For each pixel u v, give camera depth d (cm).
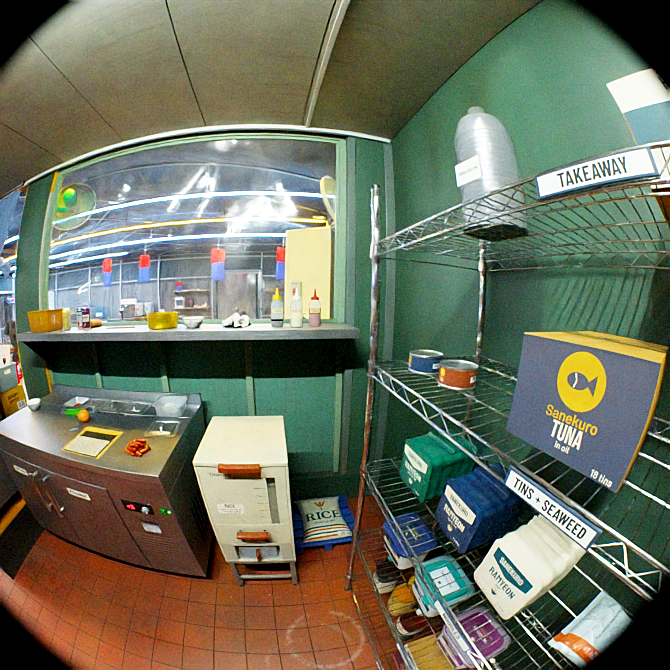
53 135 56.8
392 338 154.9
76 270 499.6
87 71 31.1
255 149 180.5
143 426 99.3
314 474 163.8
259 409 152.4
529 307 60.1
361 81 81.2
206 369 142.7
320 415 160.7
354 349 151.1
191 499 94.7
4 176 52.3
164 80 62.0
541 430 23.8
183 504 84.2
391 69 70.1
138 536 71.1
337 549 120.5
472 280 85.1
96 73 35.8
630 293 27.8
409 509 122.5
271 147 176.2
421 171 109.3
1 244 78.6
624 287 29.3
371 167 136.5
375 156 135.7
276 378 151.7
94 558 67.9
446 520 44.8
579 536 10.5
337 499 154.5
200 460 74.3
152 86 63.0
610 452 13.4
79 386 117.0
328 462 167.4
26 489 53.6
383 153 136.3
